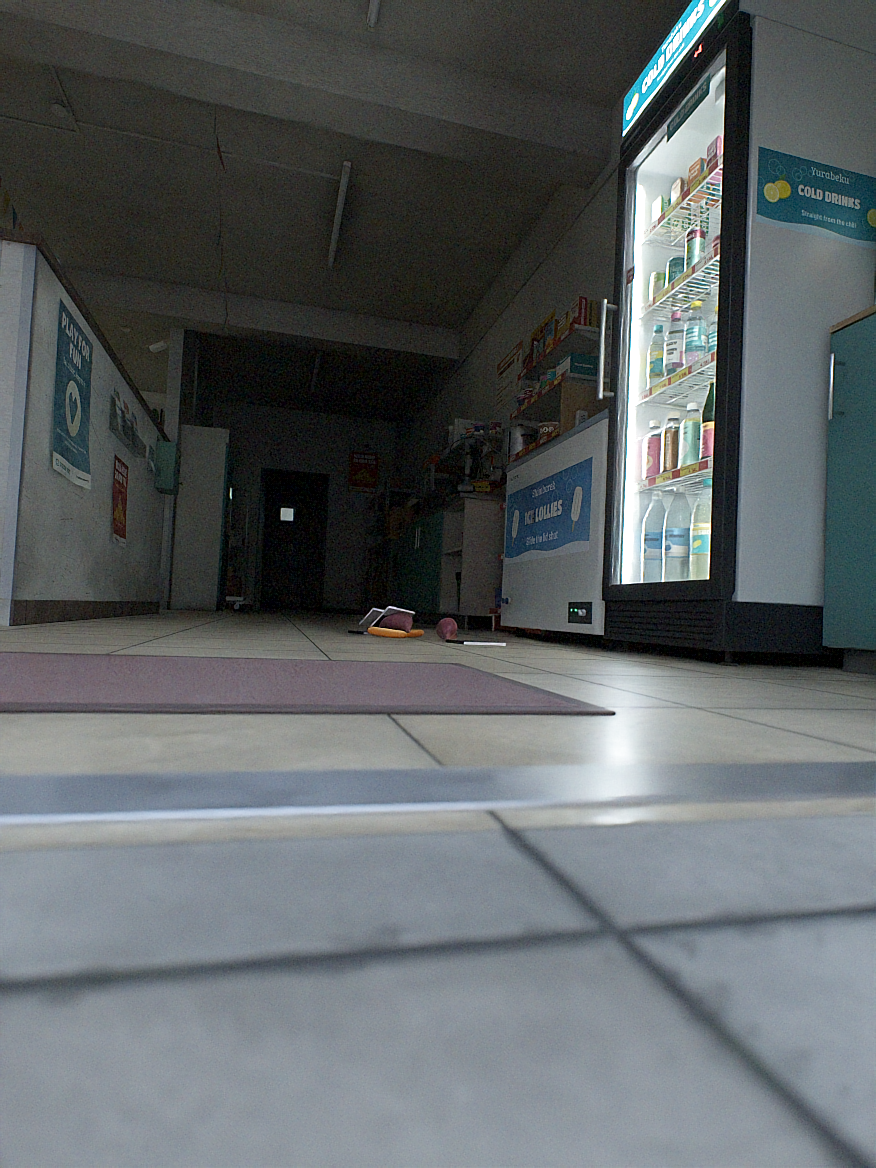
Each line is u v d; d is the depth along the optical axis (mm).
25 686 670
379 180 4344
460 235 4933
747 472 1635
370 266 5442
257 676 862
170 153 4177
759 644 1632
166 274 5740
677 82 1917
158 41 3040
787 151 1688
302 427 9551
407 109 3340
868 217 1751
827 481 1666
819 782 424
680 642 1773
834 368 1621
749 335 1645
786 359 1673
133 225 5007
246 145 4071
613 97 3561
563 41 3229
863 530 1556
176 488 4213
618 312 2182
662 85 1990
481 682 925
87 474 2570
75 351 2395
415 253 5211
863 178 1749
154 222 4954
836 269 1720
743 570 1625
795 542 1667
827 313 1709
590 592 2273
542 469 2748
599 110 3623
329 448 9645
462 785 375
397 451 9733
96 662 942
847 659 1646
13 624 1941
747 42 1664
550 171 3744
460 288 5740
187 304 5934
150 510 3995
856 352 1602
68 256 5513
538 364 3861
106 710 568
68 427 2346
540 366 3891
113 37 2990
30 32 2979
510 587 3041
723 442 1628
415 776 390
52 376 2178
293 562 14164
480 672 1082
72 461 2427
